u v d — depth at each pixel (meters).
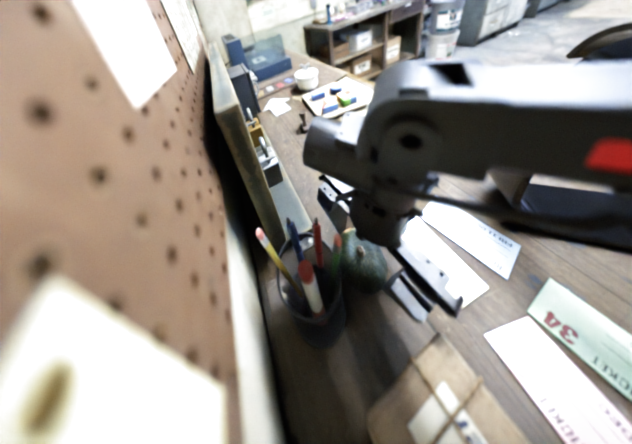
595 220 0.091
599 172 0.090
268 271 0.314
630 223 0.087
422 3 2.095
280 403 0.218
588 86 0.091
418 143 0.139
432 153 0.119
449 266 0.263
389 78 0.149
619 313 0.202
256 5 2.006
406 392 0.156
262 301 0.286
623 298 0.209
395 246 0.204
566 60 1.859
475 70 0.121
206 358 0.083
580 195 0.283
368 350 0.224
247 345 0.183
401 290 0.191
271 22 2.123
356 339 0.233
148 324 0.060
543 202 0.287
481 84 0.108
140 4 0.163
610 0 2.632
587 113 0.084
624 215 0.089
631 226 0.088
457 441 0.135
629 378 0.173
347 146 0.175
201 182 0.158
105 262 0.054
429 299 0.179
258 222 0.388
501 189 0.289
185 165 0.137
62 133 0.054
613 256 0.234
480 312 0.226
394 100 0.123
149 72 0.130
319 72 0.943
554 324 0.205
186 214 0.112
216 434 0.068
